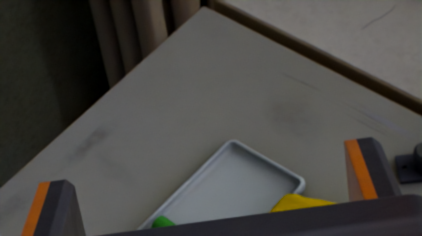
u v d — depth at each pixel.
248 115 0.853
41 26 1.390
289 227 0.224
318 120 0.841
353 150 0.281
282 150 0.829
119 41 1.389
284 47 0.890
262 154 0.829
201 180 0.817
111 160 0.845
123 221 0.809
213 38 0.906
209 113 0.859
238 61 0.887
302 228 0.223
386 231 0.217
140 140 0.853
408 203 0.224
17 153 1.477
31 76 1.422
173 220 0.799
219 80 0.878
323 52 0.882
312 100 0.853
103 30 1.399
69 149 0.857
